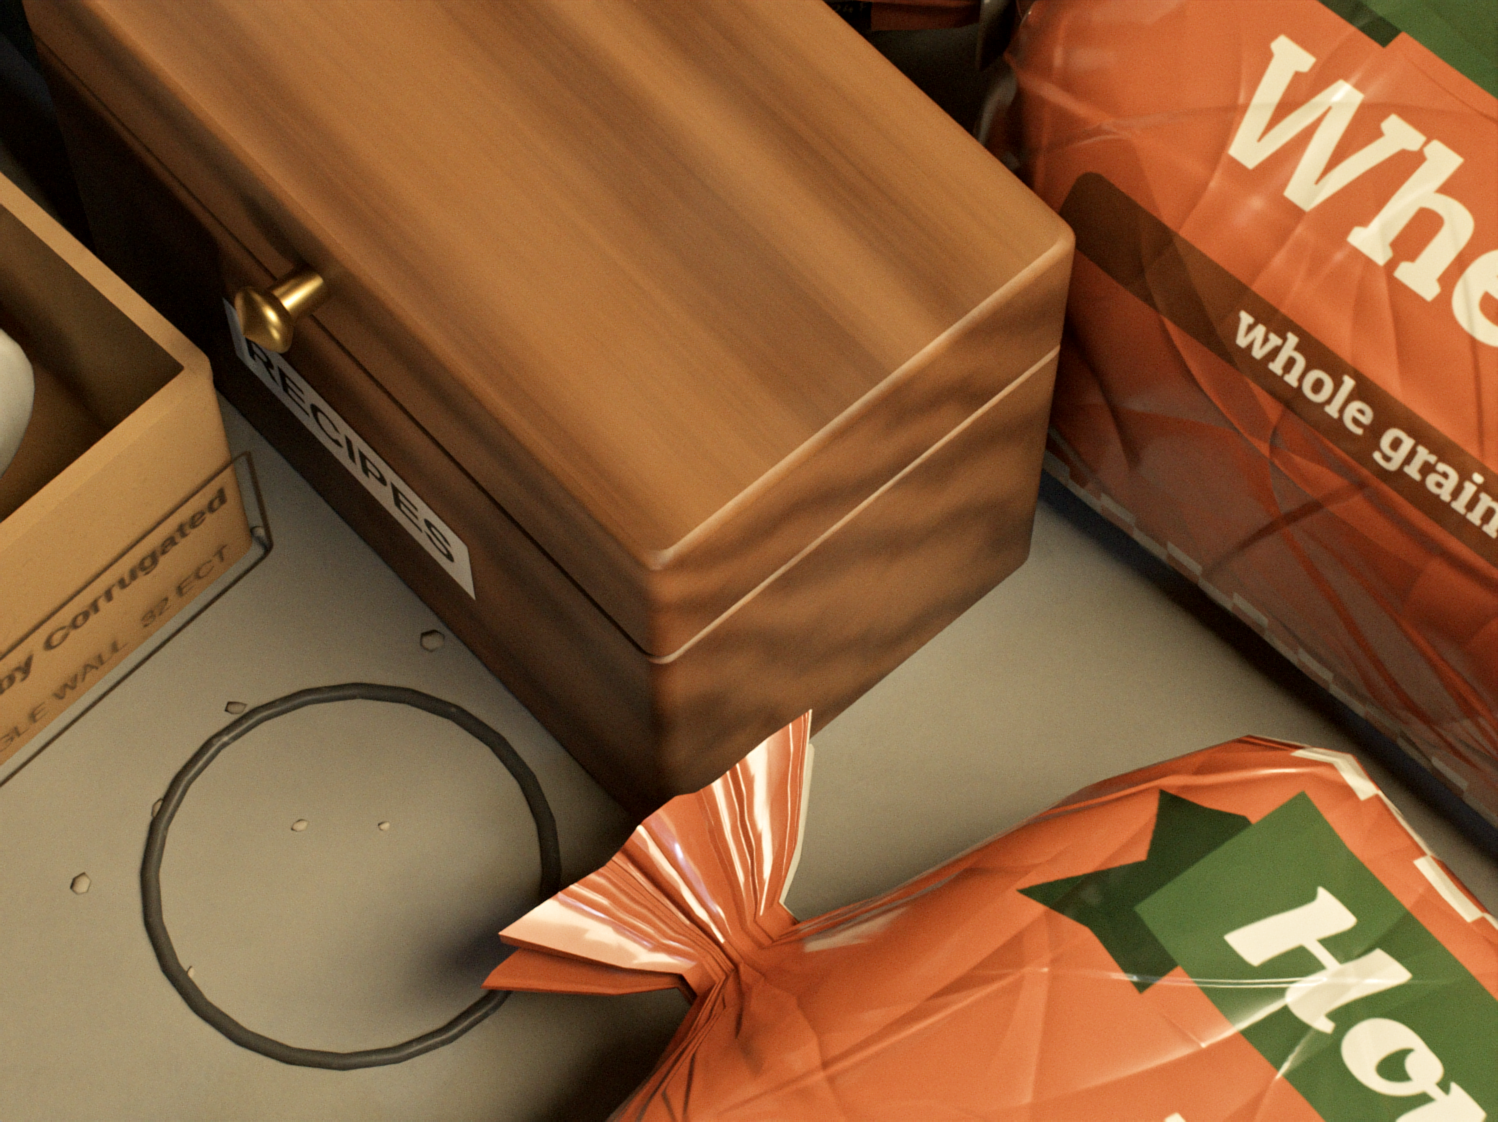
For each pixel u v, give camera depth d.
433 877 0.713
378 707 0.729
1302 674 0.732
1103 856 0.614
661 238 0.633
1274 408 0.651
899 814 0.719
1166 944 0.605
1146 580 0.741
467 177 0.639
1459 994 0.605
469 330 0.626
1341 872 0.615
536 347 0.624
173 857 0.715
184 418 0.678
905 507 0.667
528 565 0.661
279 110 0.644
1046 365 0.666
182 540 0.711
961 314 0.627
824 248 0.633
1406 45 0.645
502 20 0.652
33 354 0.750
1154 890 0.609
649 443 0.616
